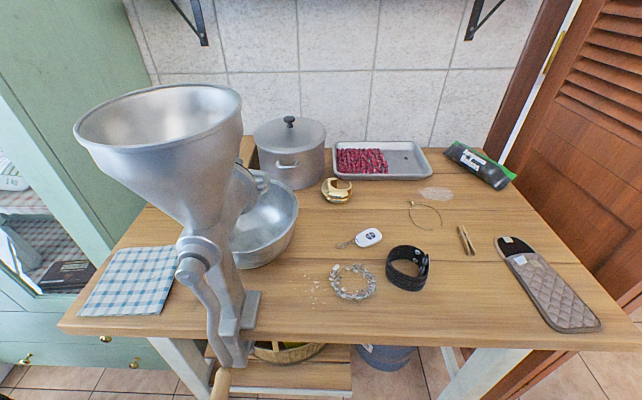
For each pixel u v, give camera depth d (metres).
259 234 0.579
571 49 0.632
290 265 0.522
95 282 0.504
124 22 0.656
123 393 1.066
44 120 0.468
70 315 0.456
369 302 0.460
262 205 0.599
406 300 0.461
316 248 0.551
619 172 0.537
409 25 0.663
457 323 0.429
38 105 0.458
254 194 0.394
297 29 0.680
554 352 0.690
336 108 0.796
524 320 0.430
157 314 0.454
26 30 0.439
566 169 0.649
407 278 0.454
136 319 0.448
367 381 1.075
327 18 0.661
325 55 0.711
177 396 1.053
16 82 0.425
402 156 0.804
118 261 0.530
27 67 0.441
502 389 0.885
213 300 0.313
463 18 0.651
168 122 0.303
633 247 0.515
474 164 0.702
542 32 0.655
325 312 0.448
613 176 0.547
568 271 0.495
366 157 0.793
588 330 0.411
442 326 0.426
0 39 0.404
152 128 0.295
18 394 1.072
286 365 0.873
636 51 0.508
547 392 1.032
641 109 0.501
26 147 0.459
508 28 0.658
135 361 0.978
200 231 0.300
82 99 0.542
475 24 0.653
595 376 1.067
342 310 0.450
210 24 0.680
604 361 1.106
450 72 0.724
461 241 0.555
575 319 0.420
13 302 0.781
